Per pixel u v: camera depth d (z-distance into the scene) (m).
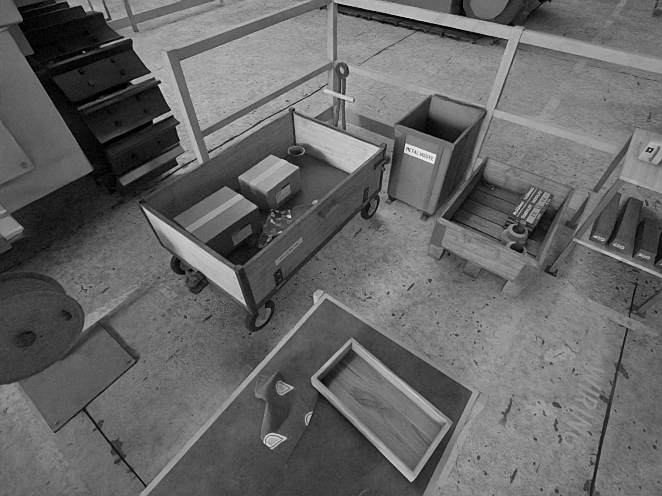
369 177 2.106
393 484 0.749
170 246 1.919
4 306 1.293
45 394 1.719
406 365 0.923
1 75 1.524
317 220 1.822
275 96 2.588
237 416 0.841
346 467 0.770
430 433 0.804
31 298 1.360
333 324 1.003
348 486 0.747
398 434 0.803
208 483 0.751
